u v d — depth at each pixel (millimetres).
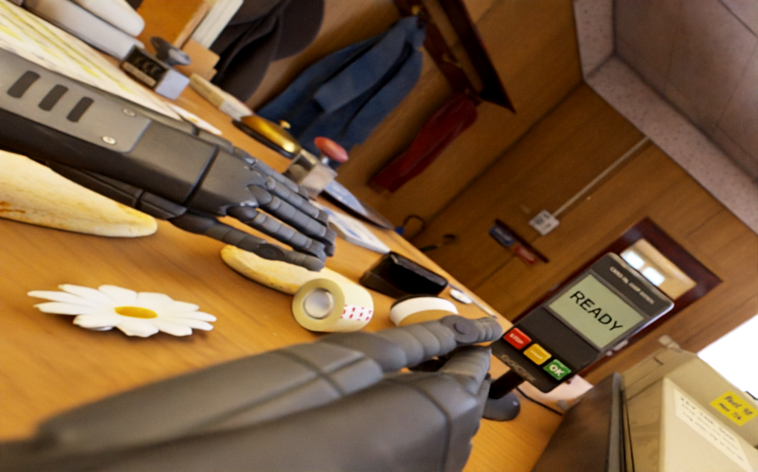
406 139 1436
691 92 1598
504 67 1424
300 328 195
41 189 145
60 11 315
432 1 1060
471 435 75
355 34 1013
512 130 1783
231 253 201
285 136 495
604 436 192
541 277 2048
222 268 193
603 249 1982
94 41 342
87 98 112
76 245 141
